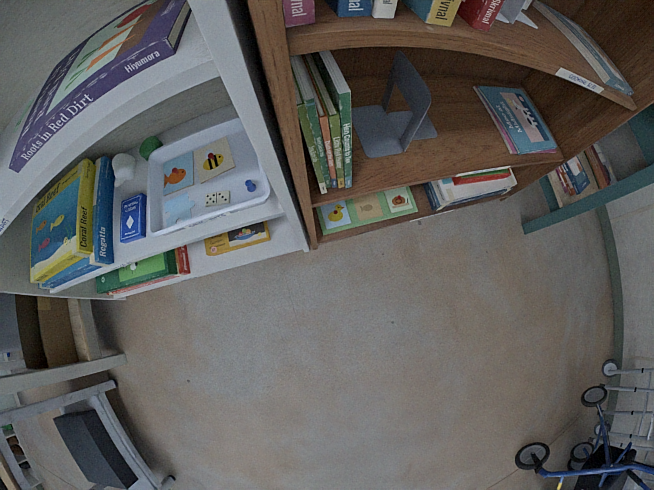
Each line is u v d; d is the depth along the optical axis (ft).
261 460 2.269
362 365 2.489
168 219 1.393
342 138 0.902
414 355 2.494
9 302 1.290
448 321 2.548
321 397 2.431
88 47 0.378
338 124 0.820
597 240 2.673
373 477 2.205
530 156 1.482
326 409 2.404
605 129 0.866
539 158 1.481
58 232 1.077
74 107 0.343
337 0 0.344
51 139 0.369
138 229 1.342
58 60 0.464
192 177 1.424
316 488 2.181
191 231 1.396
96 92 0.351
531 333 2.476
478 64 1.450
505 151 1.483
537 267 2.625
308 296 2.617
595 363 2.271
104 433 1.730
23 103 0.475
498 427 2.252
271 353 2.519
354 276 2.647
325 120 0.795
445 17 0.365
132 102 0.374
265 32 0.326
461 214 2.750
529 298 2.559
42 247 1.060
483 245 2.685
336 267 2.664
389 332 2.544
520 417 2.250
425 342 2.516
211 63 0.378
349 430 2.351
